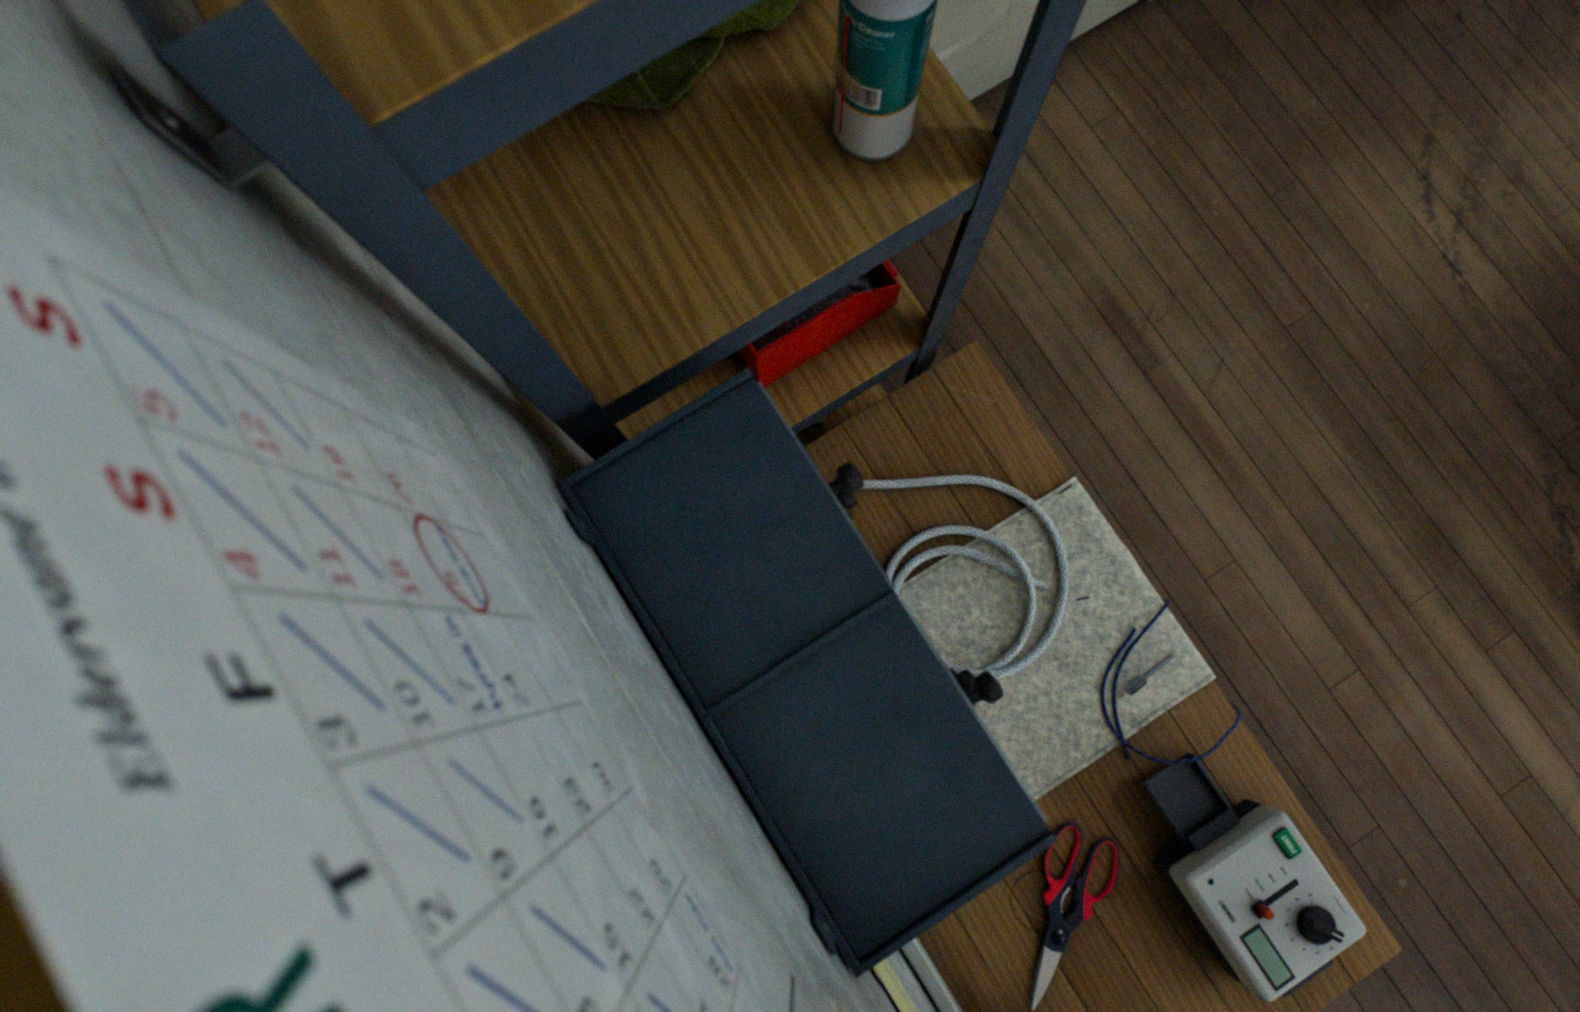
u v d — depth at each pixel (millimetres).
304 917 122
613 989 201
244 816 122
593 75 332
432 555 261
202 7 301
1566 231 2033
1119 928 950
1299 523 1929
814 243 649
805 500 578
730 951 307
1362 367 1984
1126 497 1939
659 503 578
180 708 123
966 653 993
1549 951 1788
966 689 678
